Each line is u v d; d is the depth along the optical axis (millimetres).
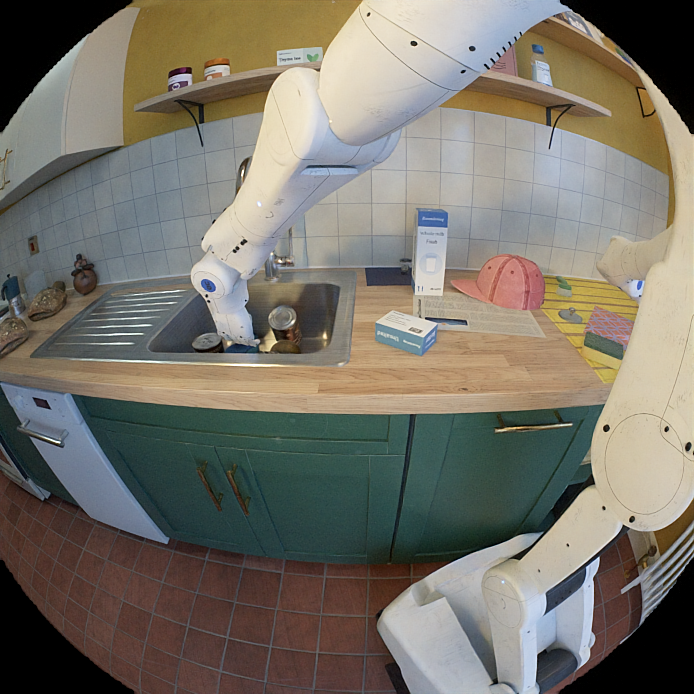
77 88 489
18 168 544
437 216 737
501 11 90
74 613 641
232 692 581
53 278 1092
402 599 657
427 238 766
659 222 821
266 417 623
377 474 681
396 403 525
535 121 752
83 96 538
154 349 700
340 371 575
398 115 185
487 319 723
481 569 764
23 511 1004
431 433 611
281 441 644
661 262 178
